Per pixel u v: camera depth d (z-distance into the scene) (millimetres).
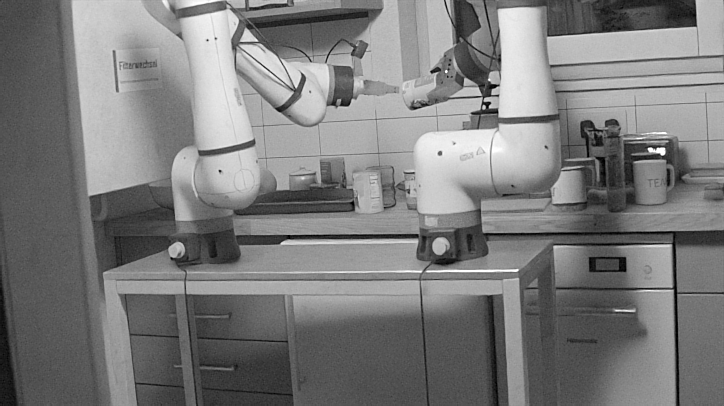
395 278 2272
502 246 2455
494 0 2669
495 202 2850
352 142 3487
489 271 2197
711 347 2530
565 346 2671
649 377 2591
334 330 2880
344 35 3448
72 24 1447
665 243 2552
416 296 2768
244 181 2389
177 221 2579
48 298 1324
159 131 2888
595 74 3267
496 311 2735
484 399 2729
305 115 2684
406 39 3419
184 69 2995
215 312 3103
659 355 2574
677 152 2975
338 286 2323
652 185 2625
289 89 2647
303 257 2526
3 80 1258
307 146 3556
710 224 2456
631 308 2532
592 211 2611
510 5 2233
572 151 3193
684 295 2542
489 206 2790
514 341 2197
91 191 2632
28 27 1297
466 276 2216
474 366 2727
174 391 3204
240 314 3069
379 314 2819
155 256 2709
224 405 3135
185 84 2999
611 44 3213
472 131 2330
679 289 2545
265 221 2947
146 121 2837
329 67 2826
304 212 3003
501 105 2280
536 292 2684
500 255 2349
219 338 3124
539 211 2672
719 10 3065
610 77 3250
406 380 2812
